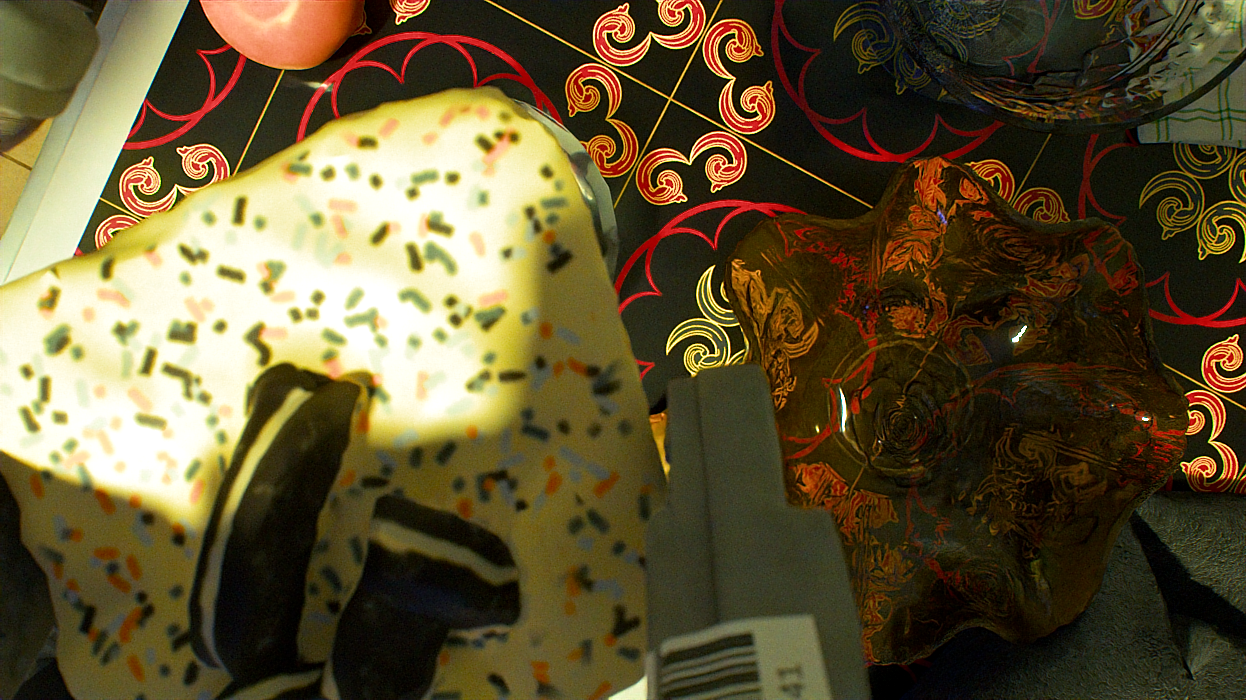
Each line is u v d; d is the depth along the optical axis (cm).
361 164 11.0
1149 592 38.3
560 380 10.9
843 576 7.6
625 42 42.2
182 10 42.3
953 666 42.6
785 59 42.3
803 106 42.5
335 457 10.8
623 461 10.9
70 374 11.1
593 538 10.9
